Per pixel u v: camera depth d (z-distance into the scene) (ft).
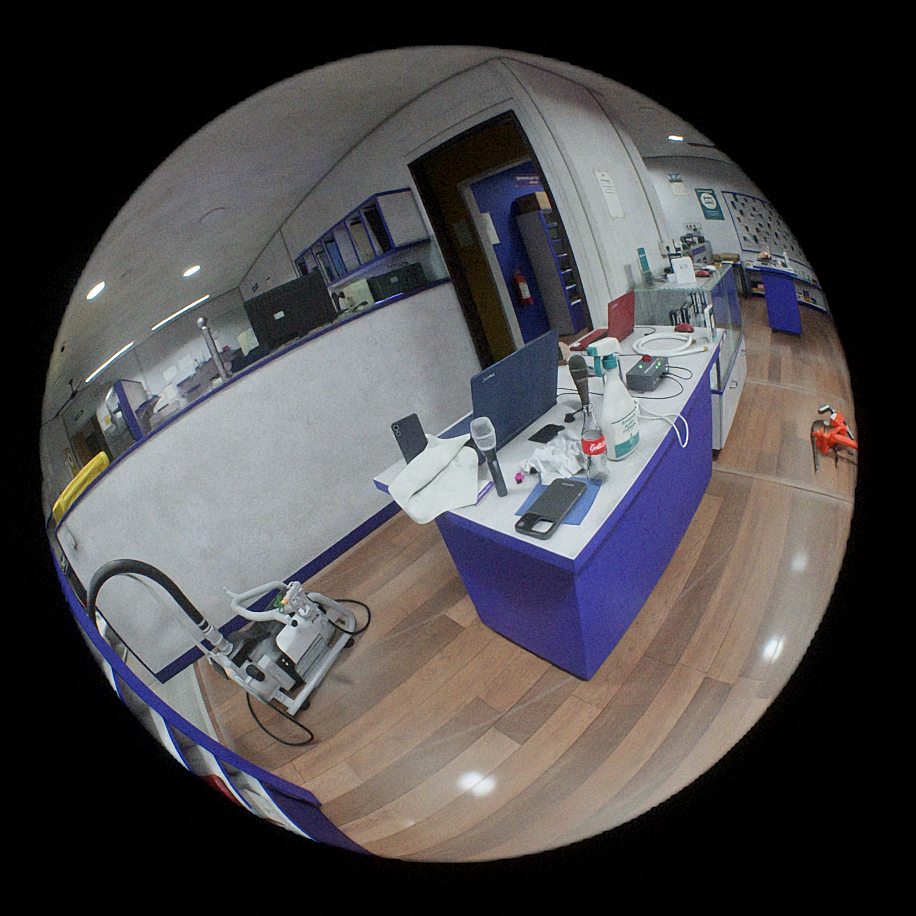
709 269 5.610
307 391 6.636
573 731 3.169
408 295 7.536
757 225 11.146
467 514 2.837
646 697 3.154
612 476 2.617
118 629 4.383
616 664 3.724
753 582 3.622
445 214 11.862
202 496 5.645
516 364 3.155
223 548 5.972
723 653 3.074
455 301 8.337
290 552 6.835
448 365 8.499
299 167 7.375
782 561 3.544
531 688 3.884
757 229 11.198
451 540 4.011
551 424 3.560
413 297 7.662
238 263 14.838
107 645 1.590
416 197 7.350
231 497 5.997
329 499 7.225
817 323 8.909
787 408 6.098
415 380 8.034
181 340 18.939
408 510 3.202
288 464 6.613
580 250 5.561
